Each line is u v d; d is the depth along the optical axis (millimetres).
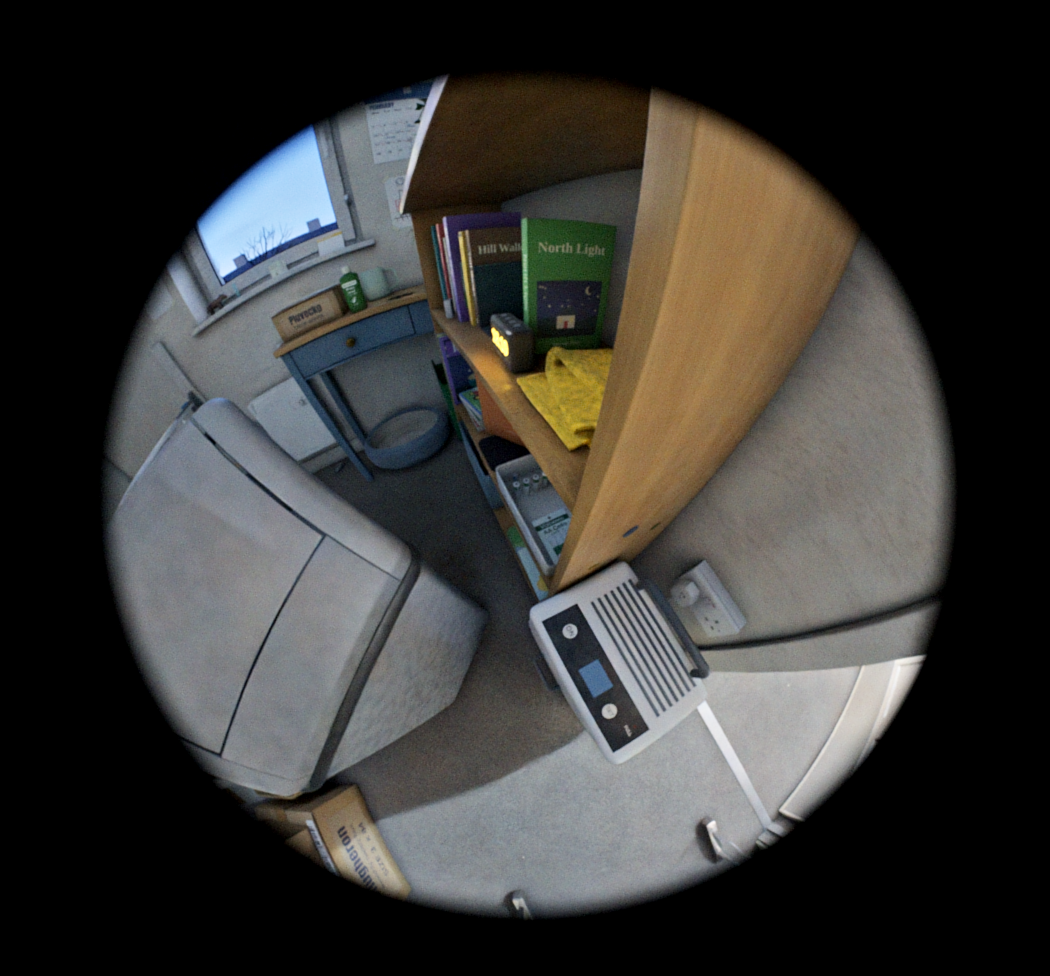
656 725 248
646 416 106
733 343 88
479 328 443
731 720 497
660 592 328
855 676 416
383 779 427
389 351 962
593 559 317
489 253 327
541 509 560
